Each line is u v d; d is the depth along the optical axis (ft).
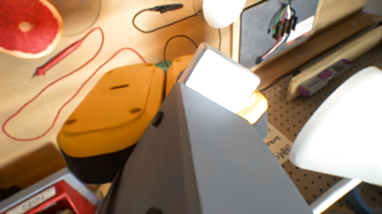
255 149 0.240
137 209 0.189
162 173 0.176
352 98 0.795
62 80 1.691
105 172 0.419
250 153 0.221
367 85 0.807
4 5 1.145
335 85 2.635
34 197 1.532
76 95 1.823
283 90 2.678
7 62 1.437
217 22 1.944
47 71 1.596
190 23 1.997
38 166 2.022
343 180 0.932
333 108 0.805
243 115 0.403
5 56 1.414
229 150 0.199
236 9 1.972
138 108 0.459
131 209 0.203
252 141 0.257
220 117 0.266
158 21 1.826
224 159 0.178
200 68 0.316
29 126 1.760
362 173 0.841
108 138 0.401
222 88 0.332
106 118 0.437
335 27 3.356
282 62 2.964
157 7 1.736
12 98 1.575
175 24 1.924
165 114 0.260
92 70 1.772
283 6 2.407
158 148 0.219
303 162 0.946
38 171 2.054
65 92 1.759
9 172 1.905
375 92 0.805
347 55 2.687
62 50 1.569
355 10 3.423
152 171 0.201
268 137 2.273
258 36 2.476
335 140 0.820
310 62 3.069
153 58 2.004
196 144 0.172
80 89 1.797
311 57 2.965
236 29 2.262
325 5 2.930
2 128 1.650
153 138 0.257
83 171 0.419
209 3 1.791
